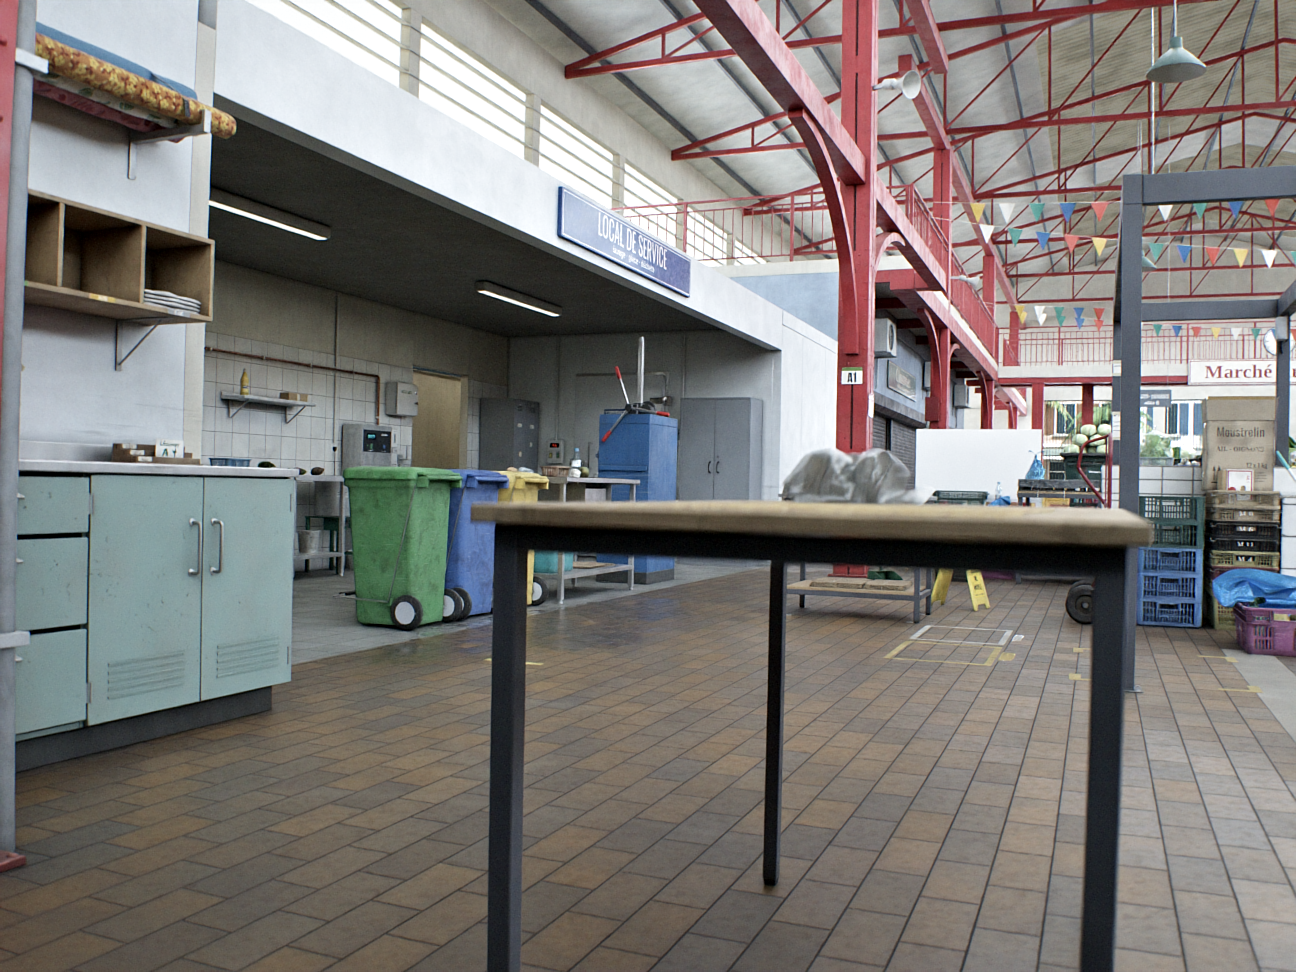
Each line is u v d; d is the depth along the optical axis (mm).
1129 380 4652
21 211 2327
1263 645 5811
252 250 8543
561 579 7672
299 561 9921
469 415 12565
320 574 9622
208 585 3535
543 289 10068
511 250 8407
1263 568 6733
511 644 1236
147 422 4051
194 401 4265
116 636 3196
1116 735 997
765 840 2288
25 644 2345
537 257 8650
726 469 11831
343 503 9528
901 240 12823
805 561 1111
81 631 3081
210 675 3548
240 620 3672
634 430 9419
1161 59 9777
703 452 11931
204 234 4291
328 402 10257
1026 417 41418
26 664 2916
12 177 2304
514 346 13342
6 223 2243
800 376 12840
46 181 3620
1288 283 38060
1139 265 4640
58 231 3336
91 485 3107
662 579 9702
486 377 12907
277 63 4645
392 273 9418
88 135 3769
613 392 12737
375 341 10916
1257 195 4475
